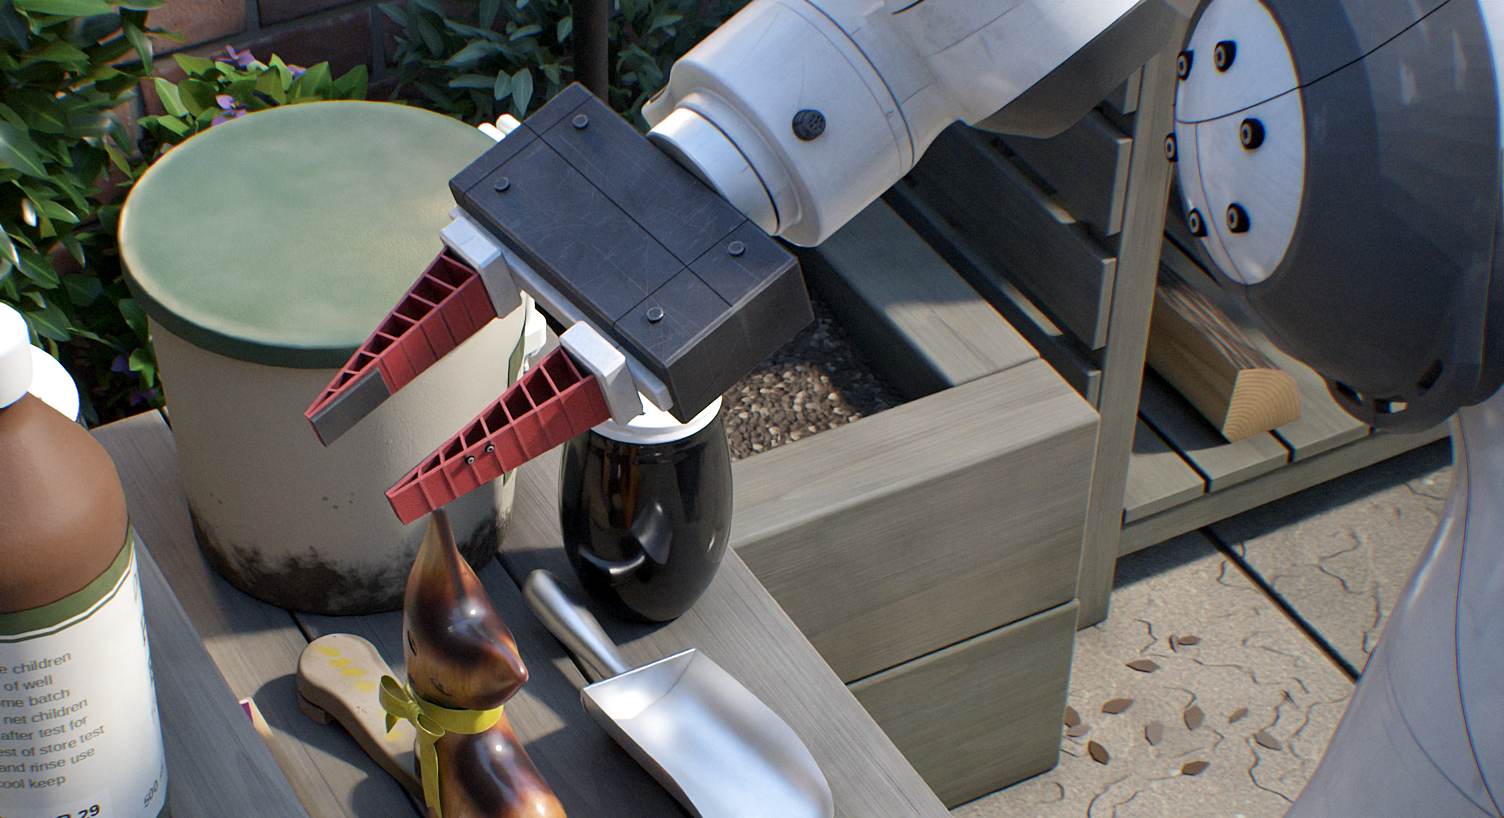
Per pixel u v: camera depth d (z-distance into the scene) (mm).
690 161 1125
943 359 2458
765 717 1471
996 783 2638
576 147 1150
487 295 1147
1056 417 2401
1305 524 2909
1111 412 2629
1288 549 2882
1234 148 682
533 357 1719
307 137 1553
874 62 1119
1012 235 2627
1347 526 2906
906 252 2568
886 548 2379
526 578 1529
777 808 1450
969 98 1081
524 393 1106
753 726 1475
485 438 1097
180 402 1506
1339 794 788
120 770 939
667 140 1130
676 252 1112
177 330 1444
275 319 1439
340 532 1516
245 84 2313
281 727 1501
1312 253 674
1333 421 2819
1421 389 691
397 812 1457
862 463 2362
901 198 2791
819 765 1477
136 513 1623
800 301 1114
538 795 1354
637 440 1457
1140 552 2882
